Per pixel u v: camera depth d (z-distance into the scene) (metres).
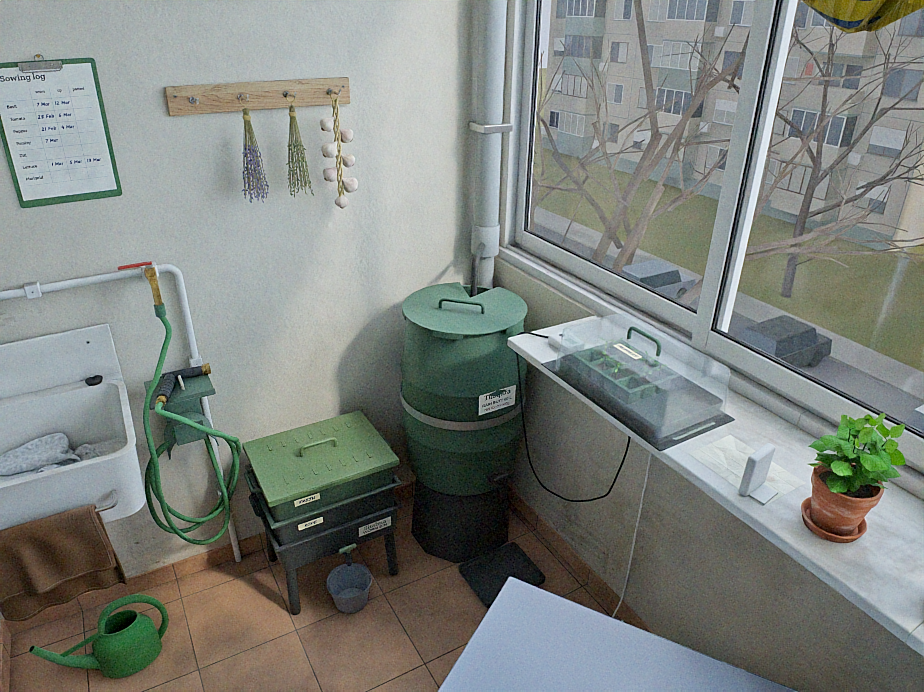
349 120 1.795
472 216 2.138
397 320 2.161
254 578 2.146
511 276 2.154
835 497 0.997
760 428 1.327
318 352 2.058
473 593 2.110
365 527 1.997
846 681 1.329
